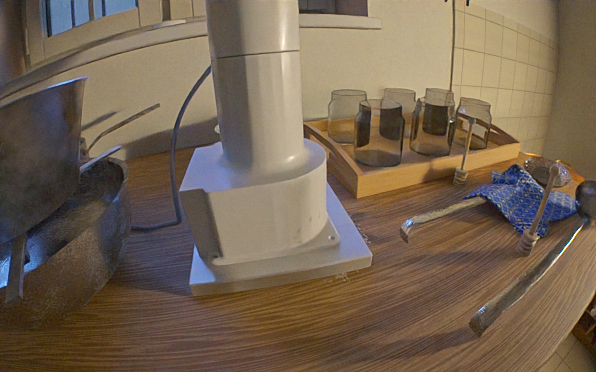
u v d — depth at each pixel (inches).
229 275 8.99
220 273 9.07
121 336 7.06
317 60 23.39
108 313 7.83
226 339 7.41
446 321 7.31
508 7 25.68
